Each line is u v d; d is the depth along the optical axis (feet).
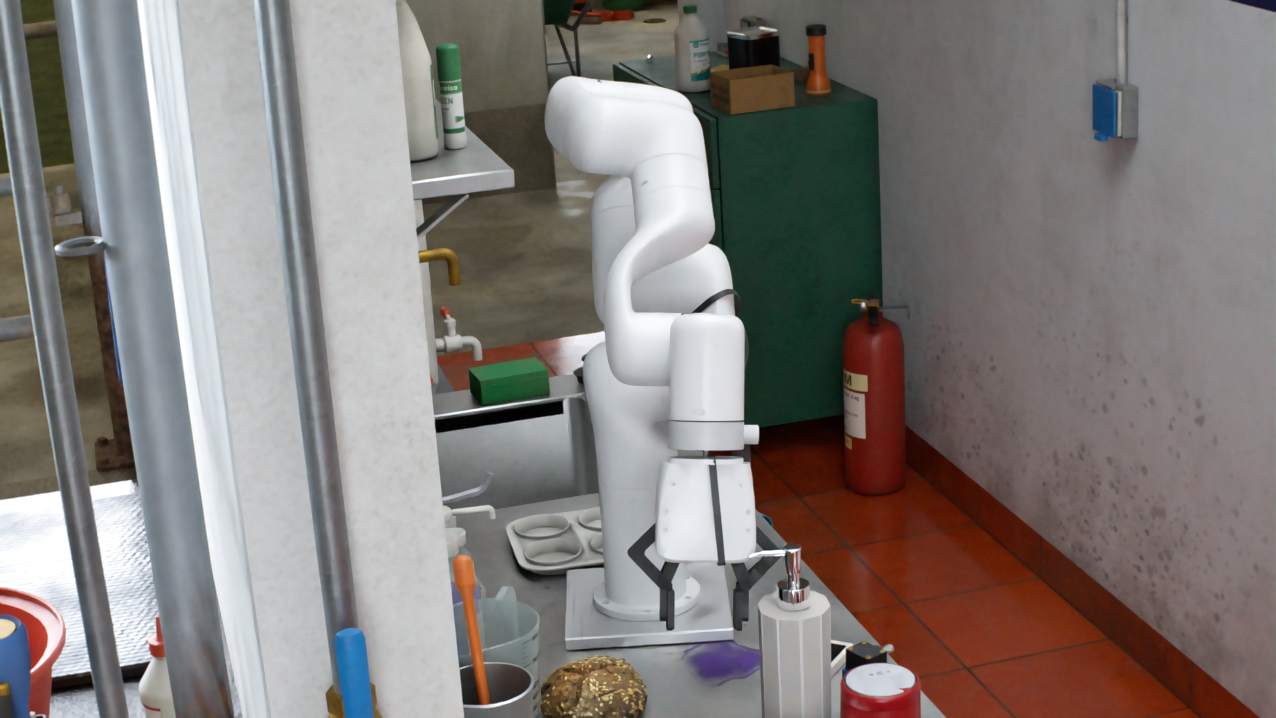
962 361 15.167
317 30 4.493
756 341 16.431
